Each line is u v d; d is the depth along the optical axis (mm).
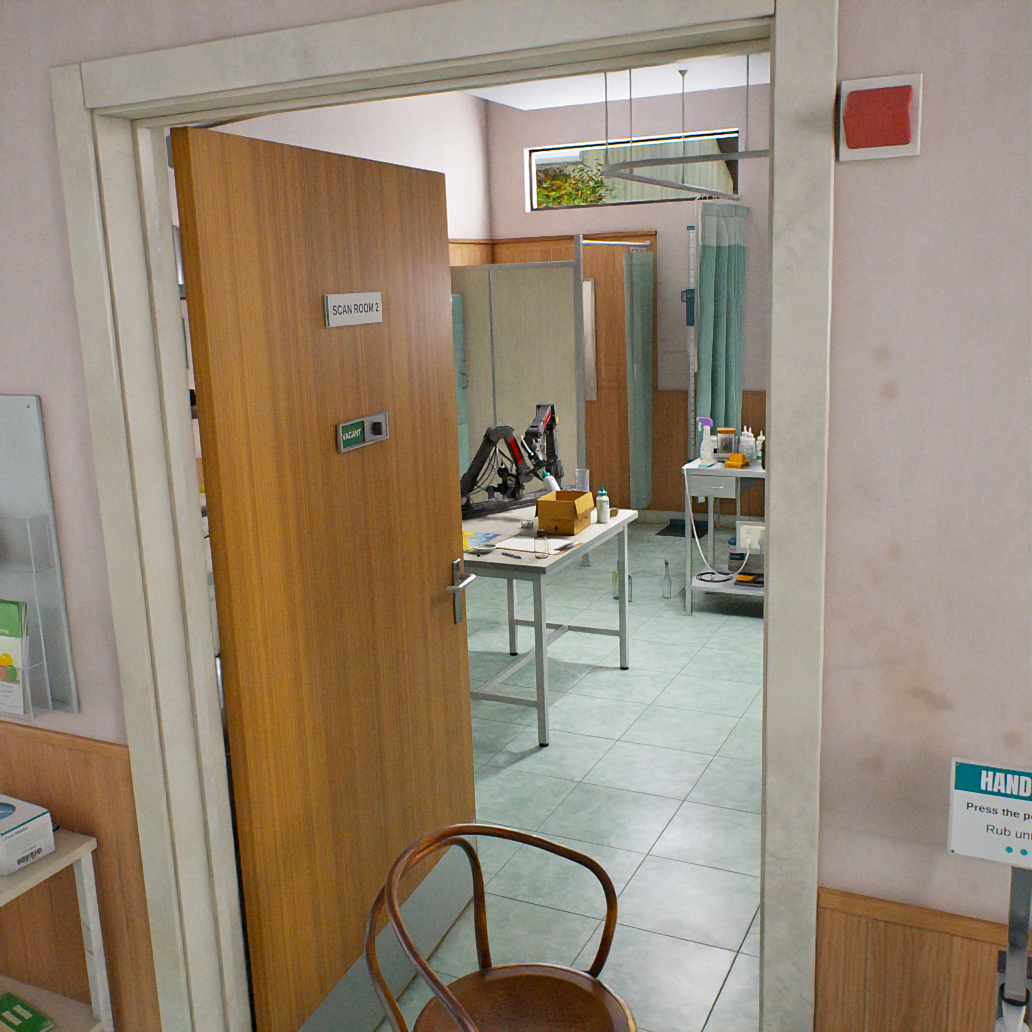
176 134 1920
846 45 1274
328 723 2447
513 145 8091
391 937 2786
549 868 3465
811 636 1421
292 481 2268
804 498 1388
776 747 1473
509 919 3197
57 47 1789
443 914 3090
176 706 2033
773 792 1489
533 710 4737
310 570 2349
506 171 8156
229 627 2104
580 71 1496
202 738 2083
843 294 1332
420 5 1496
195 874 2107
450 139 7674
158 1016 2166
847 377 1350
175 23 1678
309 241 2291
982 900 1409
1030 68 1198
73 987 2266
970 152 1241
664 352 7908
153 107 1732
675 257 7731
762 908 1547
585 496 4707
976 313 1272
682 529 7954
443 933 3096
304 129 6192
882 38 1256
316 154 2303
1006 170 1229
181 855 2068
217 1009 2189
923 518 1344
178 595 2020
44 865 2028
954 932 1421
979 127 1232
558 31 1404
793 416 1373
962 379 1293
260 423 2151
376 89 1636
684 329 7809
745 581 5918
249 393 2113
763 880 1537
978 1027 1436
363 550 2566
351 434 2484
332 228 2376
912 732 1404
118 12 1721
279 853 2280
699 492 5792
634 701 4794
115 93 1737
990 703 1354
